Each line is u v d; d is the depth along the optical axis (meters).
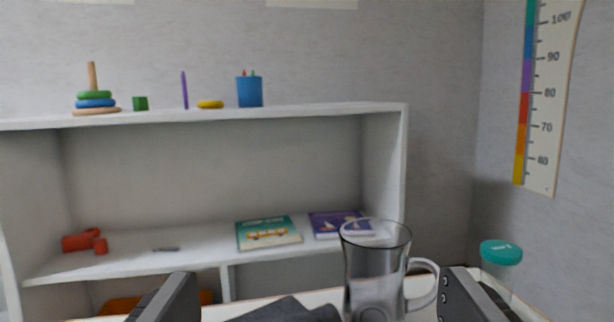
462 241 1.319
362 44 1.074
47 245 0.845
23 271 0.755
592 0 0.785
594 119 0.784
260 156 1.068
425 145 1.196
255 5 0.987
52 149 0.904
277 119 1.053
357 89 1.103
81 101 0.776
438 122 1.187
